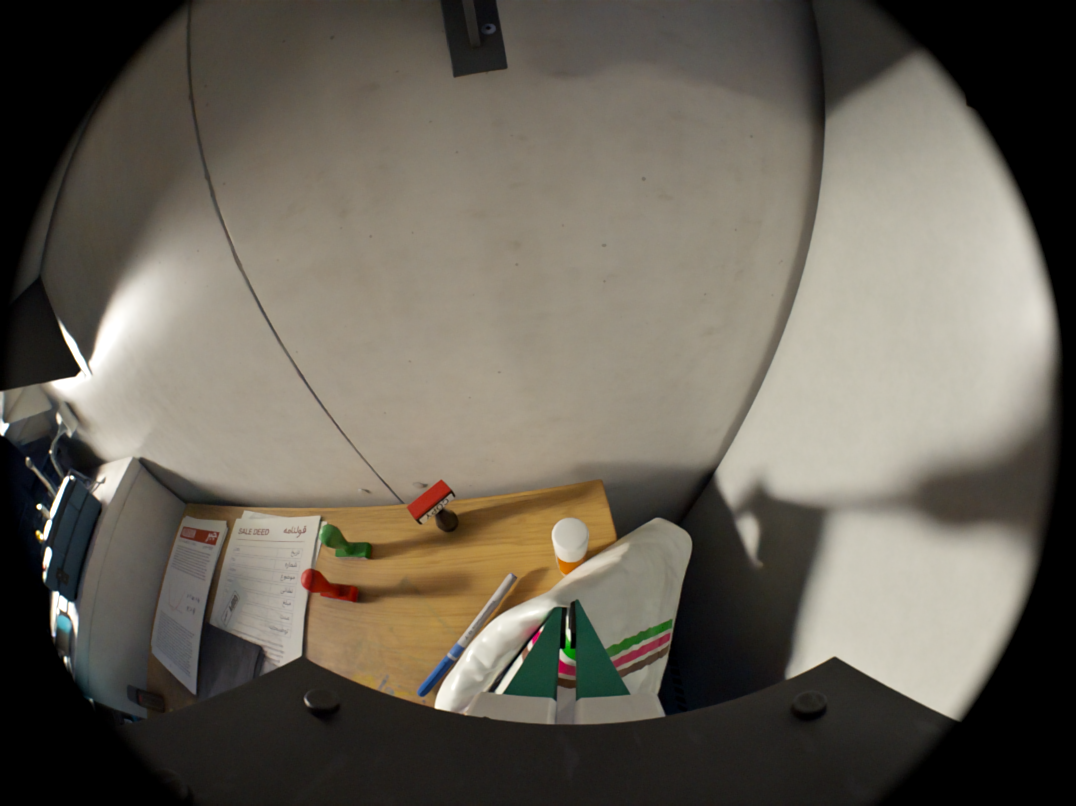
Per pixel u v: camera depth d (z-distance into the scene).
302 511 0.321
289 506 0.347
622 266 0.171
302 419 0.231
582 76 0.089
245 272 0.131
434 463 0.291
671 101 0.096
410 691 0.174
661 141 0.115
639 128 0.110
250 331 0.162
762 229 0.148
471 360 0.210
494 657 0.117
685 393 0.256
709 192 0.134
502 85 0.092
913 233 0.052
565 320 0.195
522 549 0.273
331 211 0.124
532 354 0.212
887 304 0.090
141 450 0.229
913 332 0.074
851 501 0.135
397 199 0.128
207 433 0.226
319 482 0.304
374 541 0.290
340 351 0.190
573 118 0.107
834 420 0.155
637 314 0.196
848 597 0.116
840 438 0.150
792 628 0.174
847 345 0.134
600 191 0.137
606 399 0.251
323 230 0.130
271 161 0.090
